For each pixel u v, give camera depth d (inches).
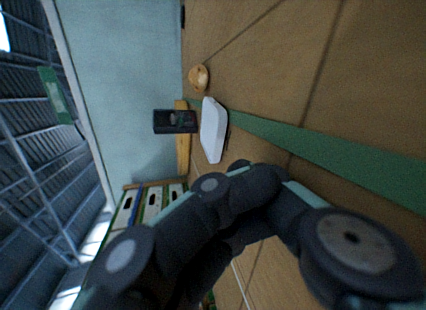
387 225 1.98
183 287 2.28
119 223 22.32
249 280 6.04
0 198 116.05
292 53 3.26
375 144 2.04
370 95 2.06
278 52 3.65
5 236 122.24
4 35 156.32
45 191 165.28
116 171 32.49
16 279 122.68
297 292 3.59
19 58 174.59
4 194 128.95
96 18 21.89
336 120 2.49
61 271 160.77
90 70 24.12
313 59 2.81
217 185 2.53
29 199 148.10
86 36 22.35
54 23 20.54
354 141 2.27
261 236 3.00
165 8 23.79
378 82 1.97
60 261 161.66
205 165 12.54
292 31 3.22
